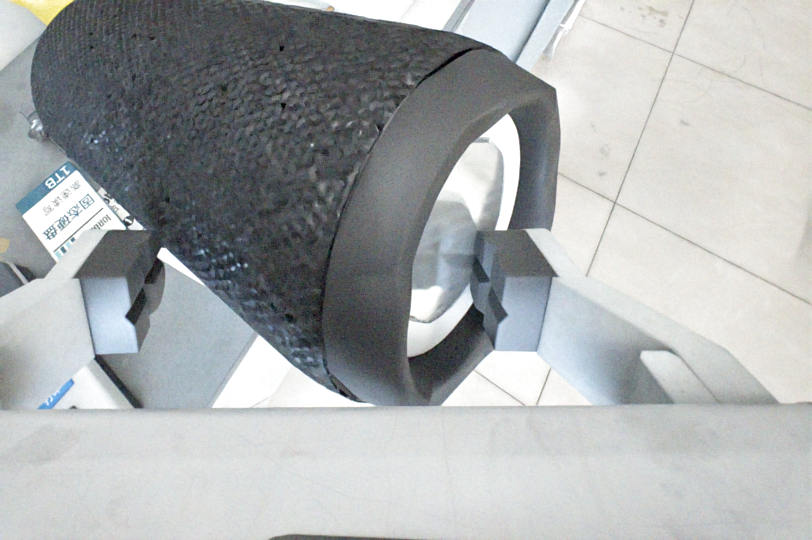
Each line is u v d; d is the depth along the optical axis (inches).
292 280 2.78
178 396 16.76
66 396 15.39
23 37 24.49
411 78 2.92
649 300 47.14
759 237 49.36
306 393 45.07
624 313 2.90
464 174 3.44
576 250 49.82
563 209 51.95
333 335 2.74
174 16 4.81
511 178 4.15
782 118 55.49
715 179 52.53
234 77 3.57
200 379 16.97
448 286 3.74
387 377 2.68
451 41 3.34
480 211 3.84
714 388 2.39
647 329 2.77
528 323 3.41
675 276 48.05
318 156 2.80
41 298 2.99
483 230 3.84
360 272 2.57
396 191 2.57
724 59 59.72
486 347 3.98
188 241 3.65
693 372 2.48
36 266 19.26
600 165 54.07
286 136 2.98
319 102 2.98
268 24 4.01
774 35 60.97
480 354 3.94
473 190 3.63
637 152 54.54
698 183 52.42
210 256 3.46
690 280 47.79
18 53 24.69
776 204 50.85
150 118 4.03
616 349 2.92
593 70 60.07
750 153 53.71
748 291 47.00
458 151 2.69
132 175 4.26
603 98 58.10
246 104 3.34
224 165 3.26
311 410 1.99
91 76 5.02
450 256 3.62
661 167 53.53
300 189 2.79
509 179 4.13
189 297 18.33
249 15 4.36
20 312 2.87
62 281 3.16
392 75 2.95
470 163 3.47
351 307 2.62
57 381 3.18
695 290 47.33
